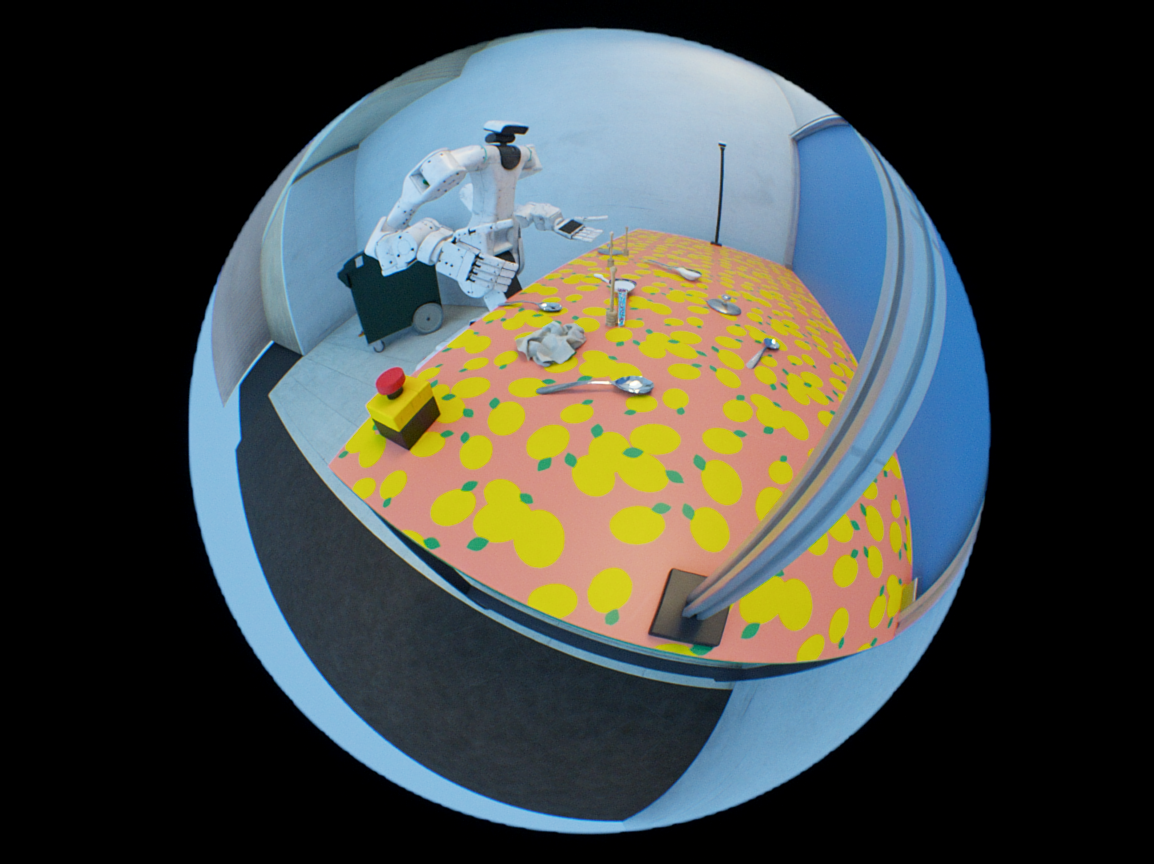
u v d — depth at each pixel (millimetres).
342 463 310
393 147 1233
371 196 1738
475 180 658
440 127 1117
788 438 347
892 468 297
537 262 1941
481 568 240
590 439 345
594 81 726
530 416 370
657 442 343
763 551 107
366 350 2025
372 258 1406
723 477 308
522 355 463
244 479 981
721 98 580
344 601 737
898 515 236
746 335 536
